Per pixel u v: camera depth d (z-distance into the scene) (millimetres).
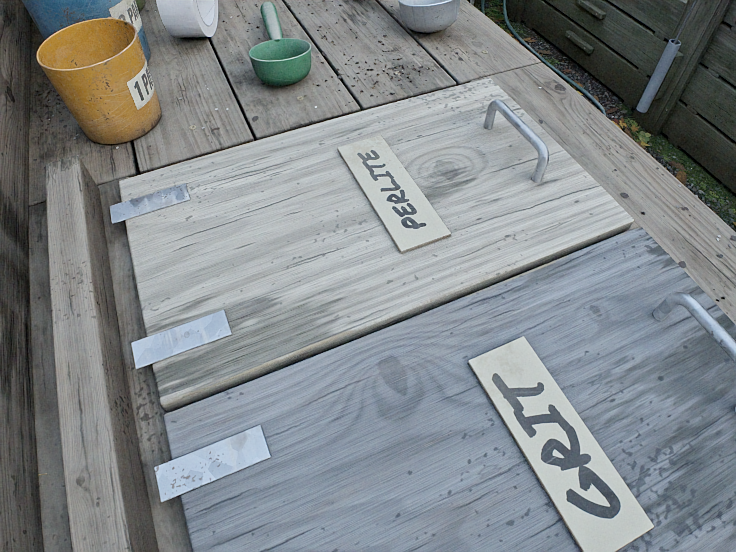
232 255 417
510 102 544
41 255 440
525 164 483
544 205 450
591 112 562
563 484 302
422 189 462
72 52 512
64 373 317
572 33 2097
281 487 307
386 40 656
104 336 347
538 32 2341
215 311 384
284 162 486
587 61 2090
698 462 312
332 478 310
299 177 473
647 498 300
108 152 525
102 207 475
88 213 417
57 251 379
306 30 678
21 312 385
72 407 304
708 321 332
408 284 398
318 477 310
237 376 353
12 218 427
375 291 395
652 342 365
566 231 431
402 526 293
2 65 522
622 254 416
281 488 306
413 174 475
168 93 588
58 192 418
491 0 2523
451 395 343
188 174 477
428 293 393
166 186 468
